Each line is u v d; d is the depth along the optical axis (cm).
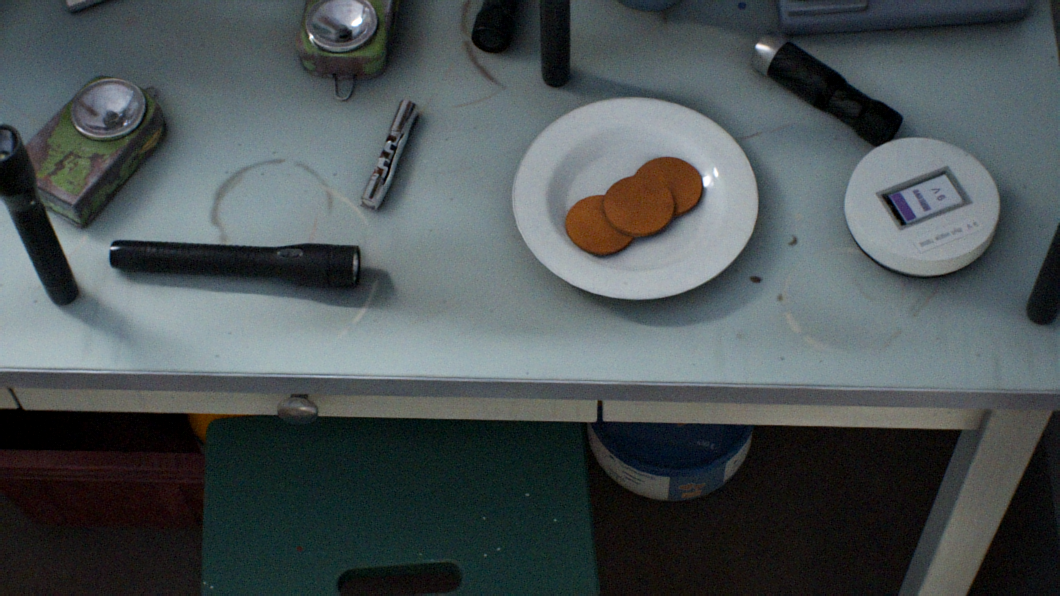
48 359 123.6
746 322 123.9
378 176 129.4
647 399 123.3
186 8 140.3
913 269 123.0
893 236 123.1
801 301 124.7
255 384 123.6
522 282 126.0
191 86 136.1
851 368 121.8
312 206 129.9
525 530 146.5
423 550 145.7
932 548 150.1
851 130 132.5
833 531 195.8
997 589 191.8
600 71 136.0
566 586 143.8
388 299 125.5
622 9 139.2
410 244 128.0
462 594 143.6
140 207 130.2
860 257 126.5
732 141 129.8
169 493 186.9
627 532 196.3
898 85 134.6
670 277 123.9
